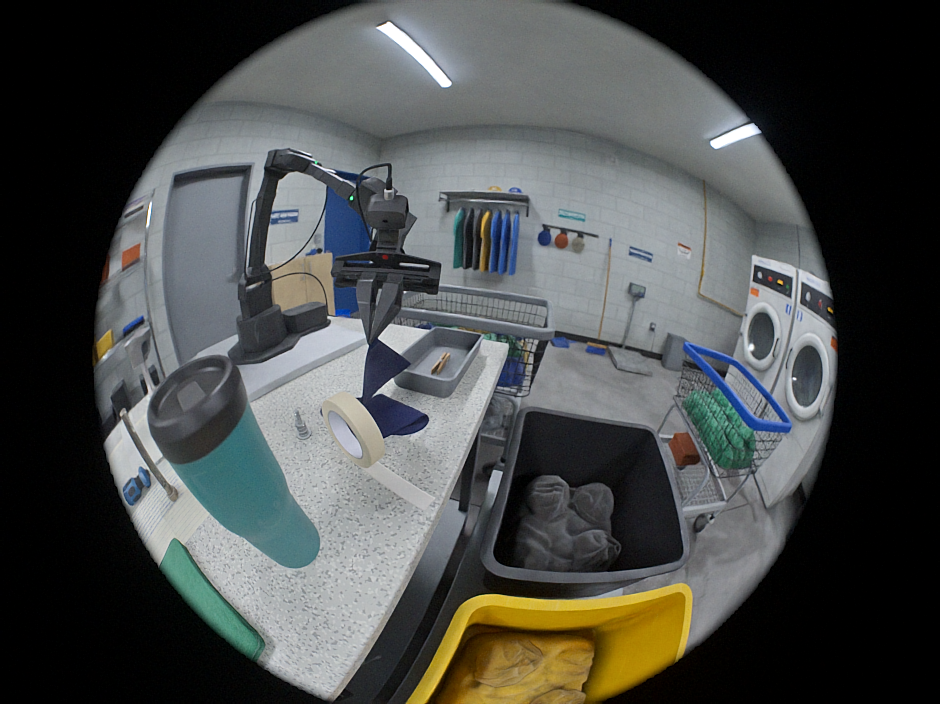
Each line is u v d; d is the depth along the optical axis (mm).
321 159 1873
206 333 1351
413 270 332
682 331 2598
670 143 1204
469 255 2826
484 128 2295
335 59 517
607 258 2635
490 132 2308
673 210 1992
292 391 357
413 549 171
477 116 2033
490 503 661
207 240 1086
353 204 339
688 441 961
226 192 1051
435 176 2783
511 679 110
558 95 1237
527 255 2943
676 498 313
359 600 112
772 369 834
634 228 2340
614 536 466
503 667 141
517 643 202
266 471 103
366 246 3381
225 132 528
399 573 146
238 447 82
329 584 118
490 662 158
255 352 411
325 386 383
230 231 1315
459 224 2591
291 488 200
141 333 124
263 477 98
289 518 118
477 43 595
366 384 319
